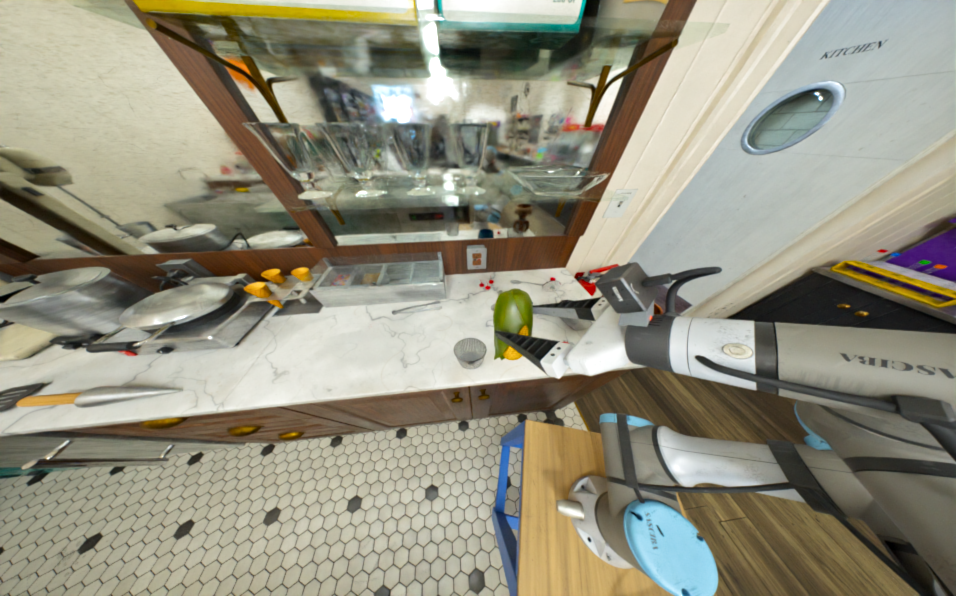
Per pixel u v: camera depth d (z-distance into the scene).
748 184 1.180
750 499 0.911
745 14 0.413
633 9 0.308
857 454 0.136
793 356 0.125
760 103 1.100
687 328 0.165
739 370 0.136
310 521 0.862
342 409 0.647
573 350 0.204
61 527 0.850
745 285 1.278
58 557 0.790
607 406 1.219
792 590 0.731
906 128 0.767
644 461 0.330
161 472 0.987
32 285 0.544
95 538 0.827
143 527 0.849
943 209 0.912
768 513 0.878
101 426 0.499
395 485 0.950
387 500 0.911
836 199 0.921
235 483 0.955
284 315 0.688
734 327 0.150
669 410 1.202
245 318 0.615
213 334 0.535
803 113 1.024
